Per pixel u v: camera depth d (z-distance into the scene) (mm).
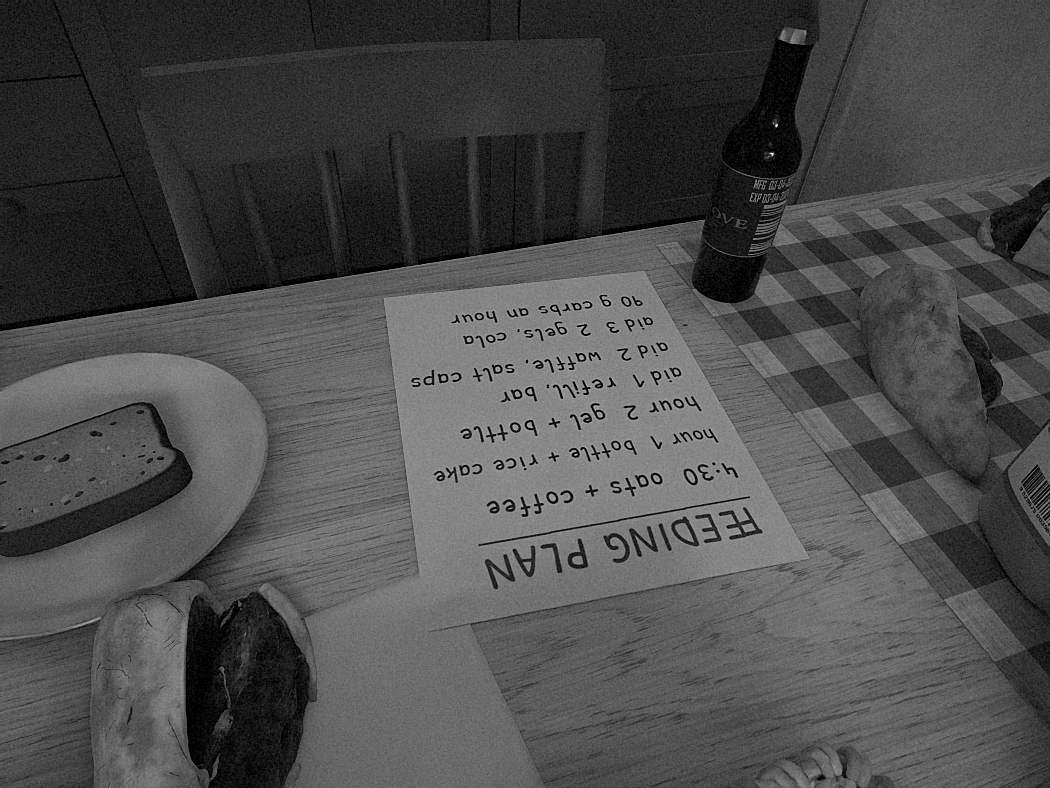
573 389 477
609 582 374
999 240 616
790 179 480
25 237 1367
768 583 379
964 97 1678
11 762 303
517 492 414
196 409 439
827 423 465
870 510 417
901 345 473
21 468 382
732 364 504
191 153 558
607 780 307
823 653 352
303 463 425
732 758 316
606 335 519
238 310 525
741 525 404
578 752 315
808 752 241
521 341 511
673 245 609
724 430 456
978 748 323
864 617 367
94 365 452
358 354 496
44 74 1186
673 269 585
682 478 427
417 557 381
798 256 604
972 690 342
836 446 450
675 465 434
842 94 1586
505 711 326
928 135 1727
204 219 594
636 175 1739
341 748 312
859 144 1673
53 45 1162
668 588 375
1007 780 314
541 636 353
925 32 1511
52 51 1167
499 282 562
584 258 591
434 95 596
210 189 1420
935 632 363
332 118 584
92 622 349
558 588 371
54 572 360
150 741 266
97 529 377
